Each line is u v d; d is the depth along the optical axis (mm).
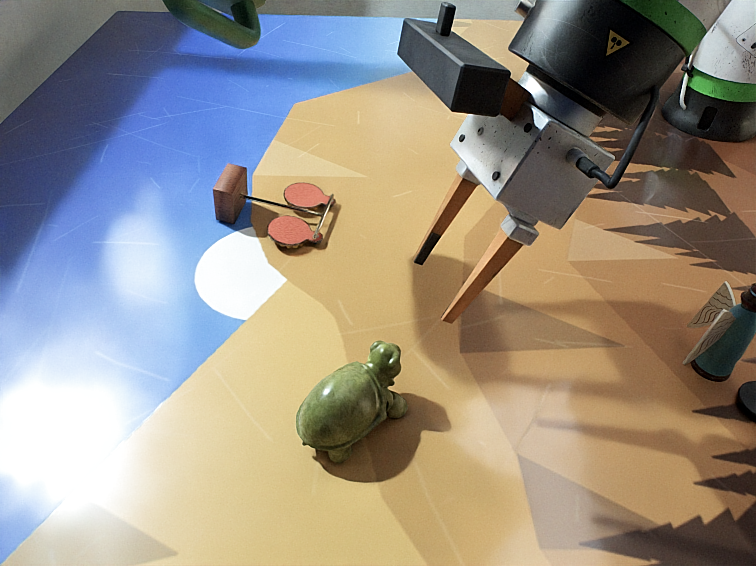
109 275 669
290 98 1017
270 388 556
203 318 622
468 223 757
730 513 472
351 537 452
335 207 777
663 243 734
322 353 589
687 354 598
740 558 446
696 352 551
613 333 617
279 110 982
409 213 771
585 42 330
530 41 352
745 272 695
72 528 453
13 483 479
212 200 784
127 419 527
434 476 491
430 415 537
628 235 744
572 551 447
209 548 444
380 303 644
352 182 823
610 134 943
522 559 442
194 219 752
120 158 859
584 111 363
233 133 921
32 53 1231
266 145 895
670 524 465
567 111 362
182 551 442
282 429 522
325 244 719
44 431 516
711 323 570
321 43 1210
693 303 654
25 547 442
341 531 455
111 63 1113
